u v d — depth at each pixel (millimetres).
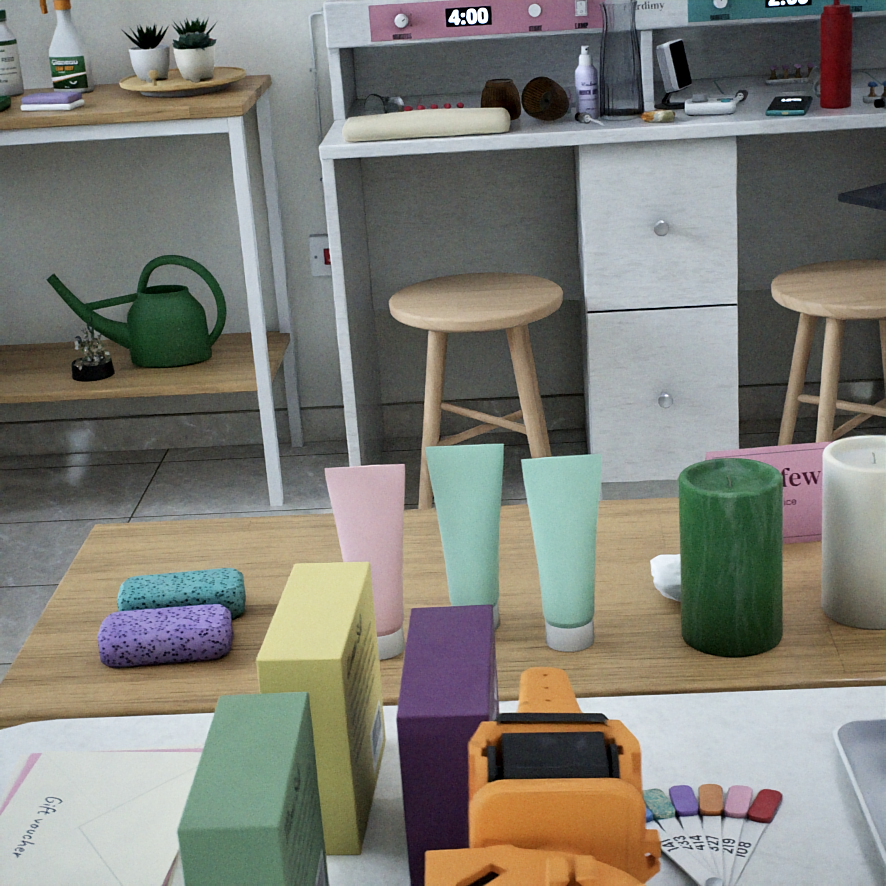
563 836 460
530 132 2989
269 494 3388
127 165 3544
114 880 906
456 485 1150
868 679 1086
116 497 3497
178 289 3465
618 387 3165
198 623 1166
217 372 3389
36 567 3186
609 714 1044
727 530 1092
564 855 449
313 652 885
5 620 2977
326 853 919
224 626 1165
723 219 3049
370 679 974
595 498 1122
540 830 460
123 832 949
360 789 925
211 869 742
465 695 831
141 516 3391
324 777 903
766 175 3469
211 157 3532
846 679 1087
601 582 1245
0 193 3573
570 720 488
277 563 1314
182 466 3643
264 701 838
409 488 3440
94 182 3559
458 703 824
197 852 739
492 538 1159
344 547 1134
